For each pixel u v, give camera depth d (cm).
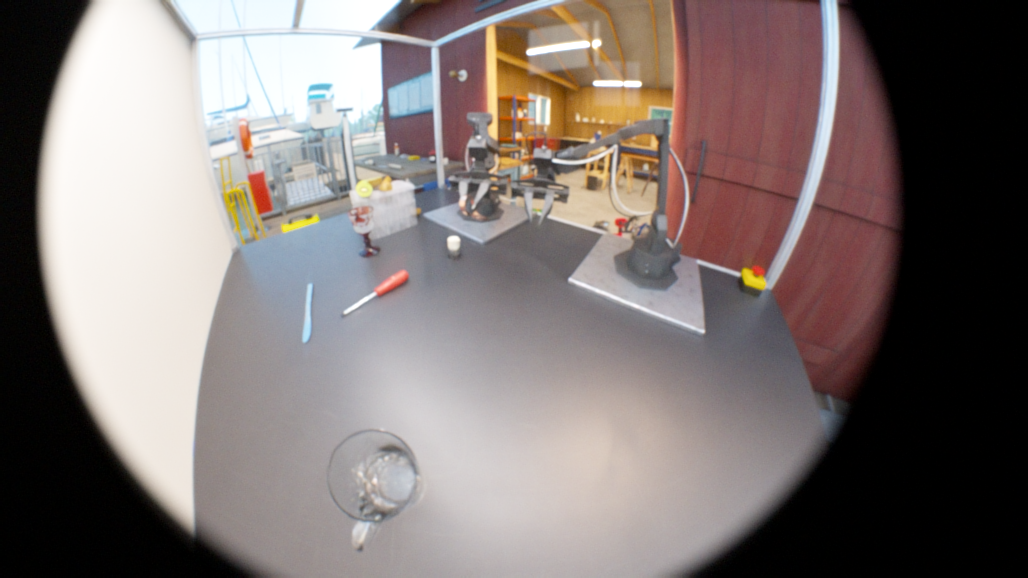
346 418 24.1
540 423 24.6
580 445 20.1
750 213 57.6
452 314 48.8
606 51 381.7
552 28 365.1
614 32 302.9
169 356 15.8
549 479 16.4
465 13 141.9
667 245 57.6
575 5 247.9
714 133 63.5
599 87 546.7
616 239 74.6
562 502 13.1
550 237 82.5
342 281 58.7
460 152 191.9
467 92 166.8
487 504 14.1
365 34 87.8
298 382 28.1
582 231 85.8
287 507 9.2
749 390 16.6
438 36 169.3
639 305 43.4
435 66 121.9
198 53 40.6
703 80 59.9
